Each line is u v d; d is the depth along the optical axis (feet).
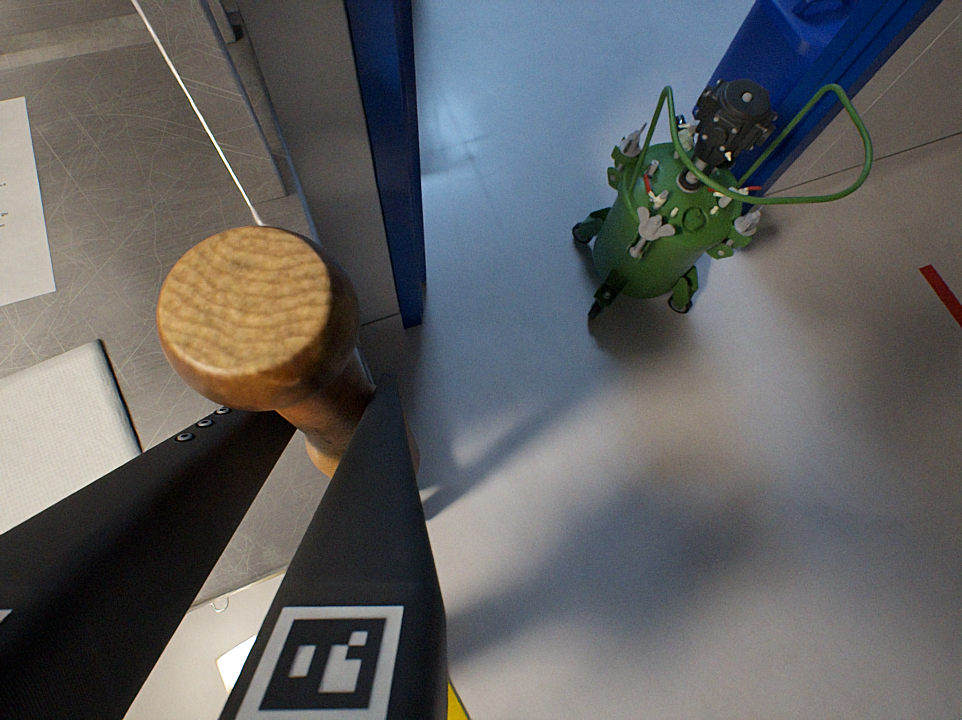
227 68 0.942
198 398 1.107
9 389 1.070
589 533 3.935
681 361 4.487
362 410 0.399
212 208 1.264
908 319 4.835
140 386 1.105
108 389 1.089
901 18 3.113
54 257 1.186
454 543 3.828
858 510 4.178
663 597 3.828
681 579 3.881
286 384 0.252
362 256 3.135
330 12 1.738
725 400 4.400
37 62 1.364
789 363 4.571
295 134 2.134
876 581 4.001
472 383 4.255
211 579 0.994
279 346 0.245
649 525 3.994
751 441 4.296
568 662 3.629
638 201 3.557
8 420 1.050
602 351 4.453
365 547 0.228
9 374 1.090
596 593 3.797
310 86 1.960
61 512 0.251
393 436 0.334
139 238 1.220
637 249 3.624
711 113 2.965
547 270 4.675
